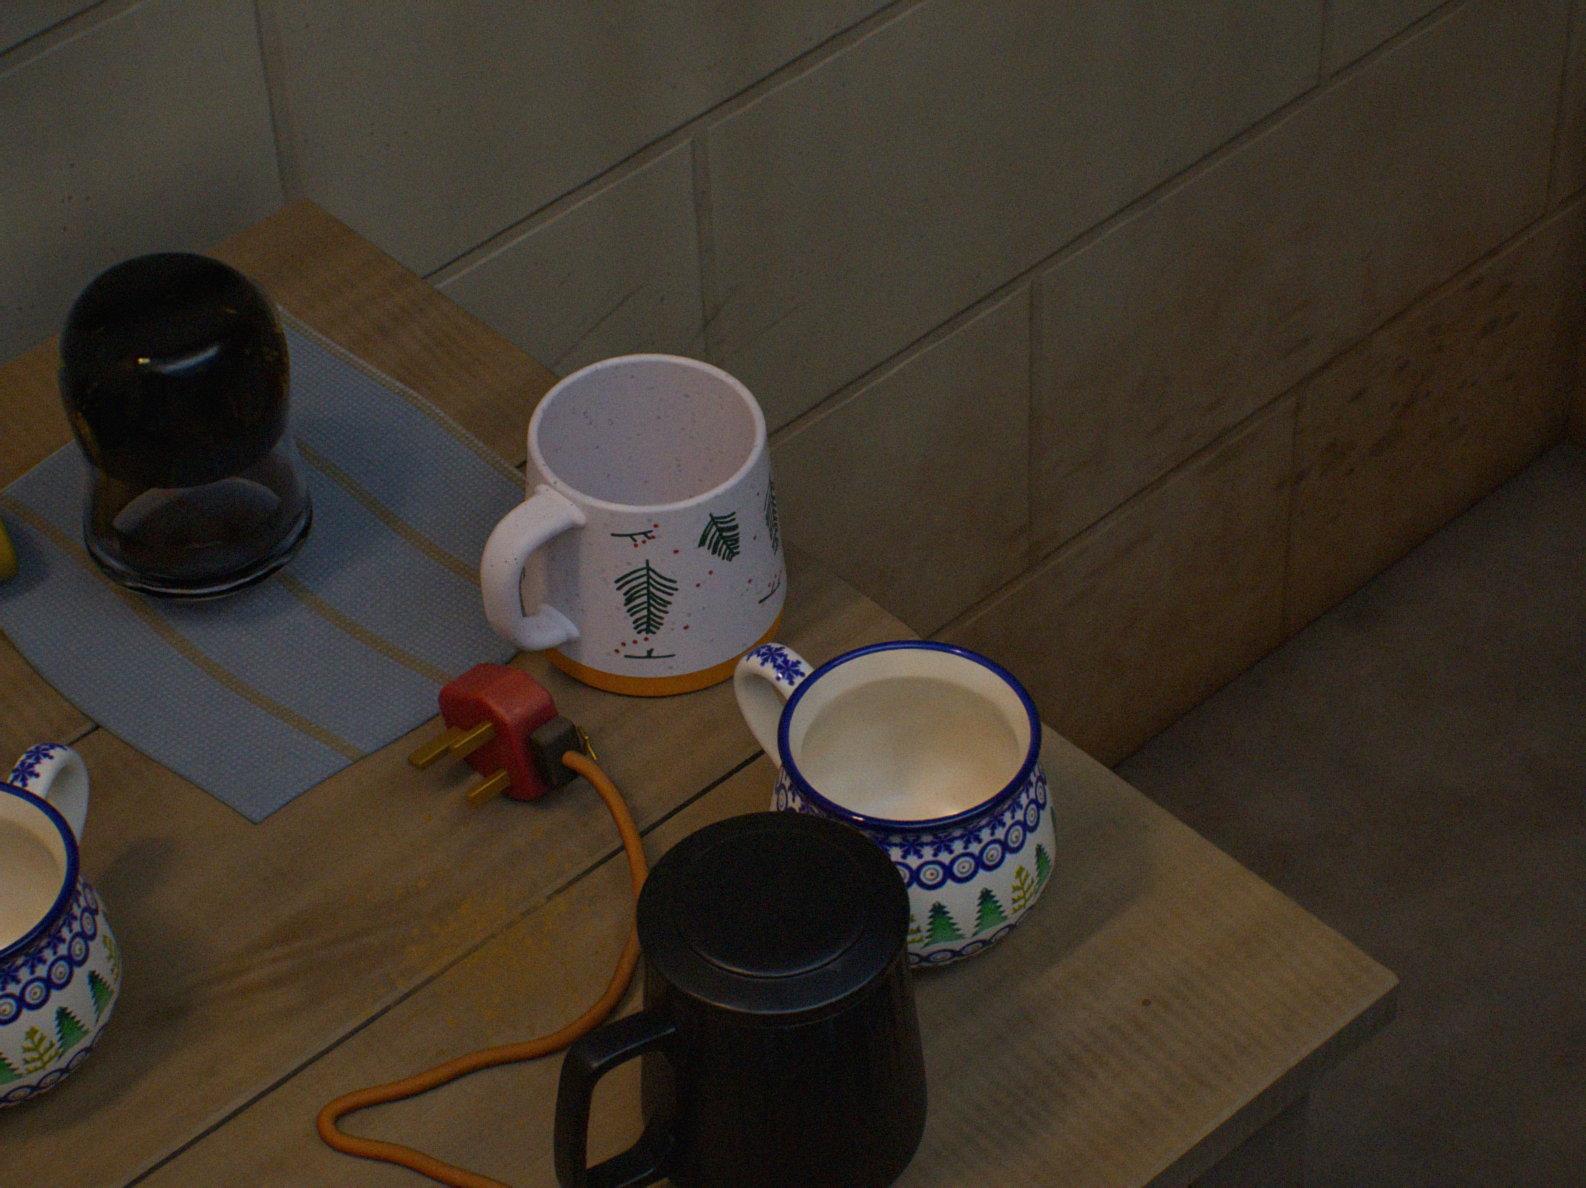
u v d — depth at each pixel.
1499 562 2.705
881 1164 1.341
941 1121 1.384
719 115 1.970
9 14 1.626
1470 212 2.532
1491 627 2.662
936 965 1.411
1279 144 2.337
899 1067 1.324
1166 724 2.603
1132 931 1.442
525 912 1.463
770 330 2.090
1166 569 2.500
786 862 1.310
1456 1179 2.345
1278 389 2.481
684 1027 1.296
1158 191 2.274
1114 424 2.370
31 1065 1.364
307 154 1.786
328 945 1.451
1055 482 2.358
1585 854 2.519
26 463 1.640
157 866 1.481
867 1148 1.331
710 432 1.548
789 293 2.084
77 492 1.623
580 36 1.871
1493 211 2.552
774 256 2.059
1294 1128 1.461
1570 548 2.712
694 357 2.057
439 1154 1.382
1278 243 2.392
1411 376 2.589
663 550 1.481
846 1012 1.285
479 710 1.475
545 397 1.512
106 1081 1.410
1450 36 2.406
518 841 1.482
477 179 1.872
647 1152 1.344
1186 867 1.462
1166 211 2.291
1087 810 1.484
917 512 2.273
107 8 1.661
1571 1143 2.360
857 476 2.214
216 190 1.759
